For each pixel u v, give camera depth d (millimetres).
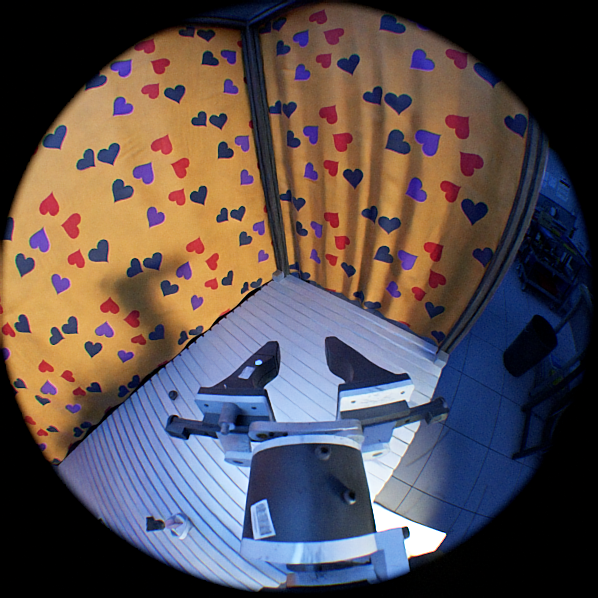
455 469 668
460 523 372
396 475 761
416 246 478
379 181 436
